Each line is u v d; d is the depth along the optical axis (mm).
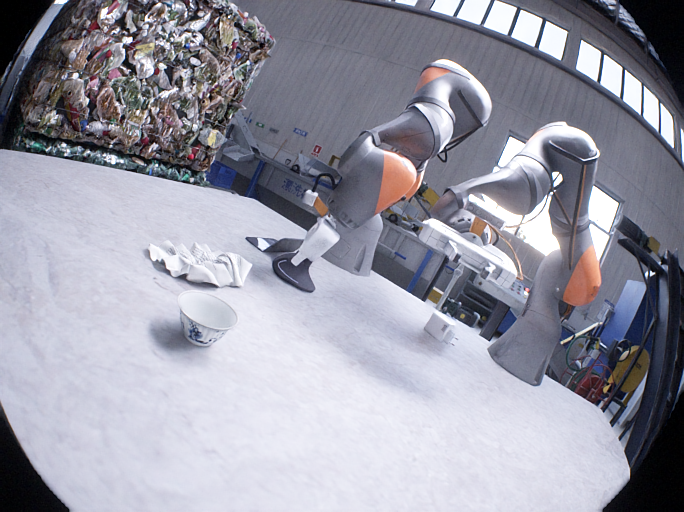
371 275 1249
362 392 462
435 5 6349
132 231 570
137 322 351
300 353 491
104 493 131
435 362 706
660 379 1313
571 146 648
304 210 3783
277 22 7889
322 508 230
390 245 3381
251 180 3987
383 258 3456
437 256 3192
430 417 467
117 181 788
